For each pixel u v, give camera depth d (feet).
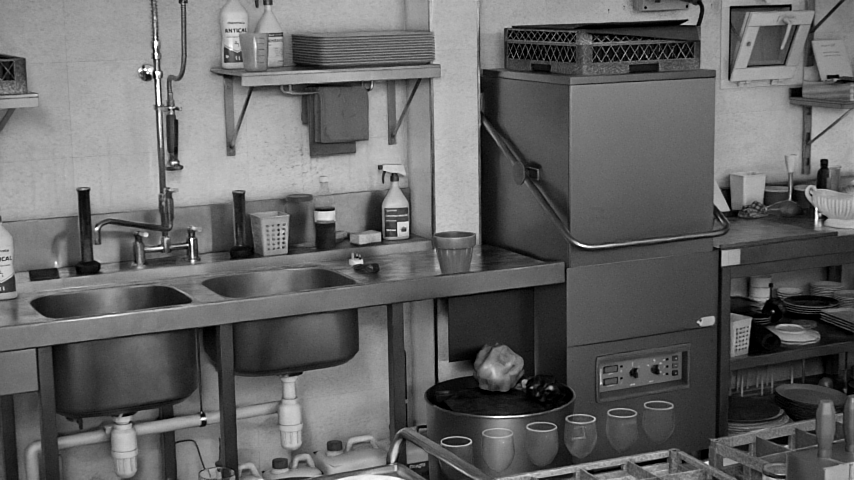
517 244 16.717
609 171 15.753
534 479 10.122
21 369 13.230
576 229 15.674
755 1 19.247
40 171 15.408
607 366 16.198
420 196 17.091
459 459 9.125
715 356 16.755
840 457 8.249
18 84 13.528
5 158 15.226
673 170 16.130
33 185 15.397
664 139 16.014
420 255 16.539
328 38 15.583
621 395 16.235
